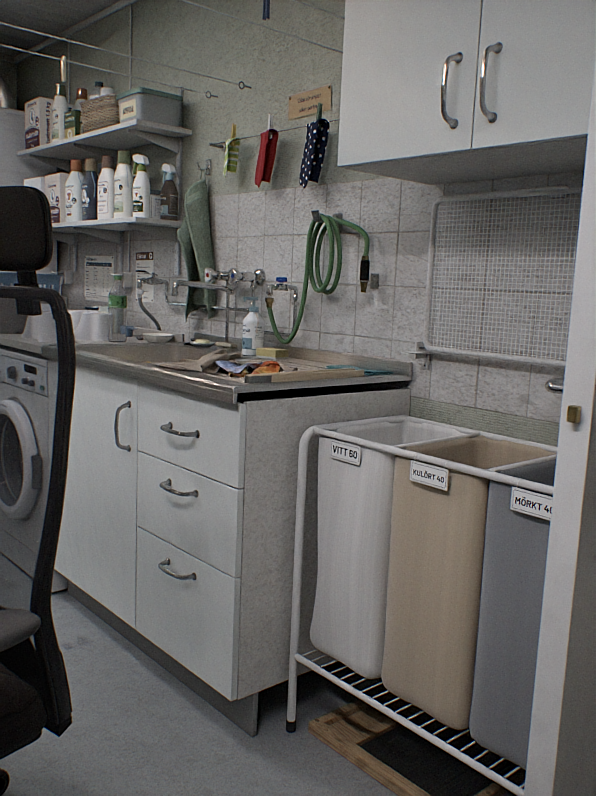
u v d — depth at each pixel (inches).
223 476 70.86
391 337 85.18
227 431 69.88
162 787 66.96
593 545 36.67
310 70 92.30
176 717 77.79
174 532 78.34
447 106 60.54
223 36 105.14
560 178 68.36
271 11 97.07
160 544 80.72
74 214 124.99
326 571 70.61
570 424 35.53
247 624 72.34
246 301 105.16
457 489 60.05
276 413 70.94
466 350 75.67
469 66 58.72
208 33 107.76
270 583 73.55
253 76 100.72
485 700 59.17
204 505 73.68
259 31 99.15
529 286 70.13
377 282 85.98
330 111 90.16
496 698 58.30
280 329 99.93
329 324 92.71
